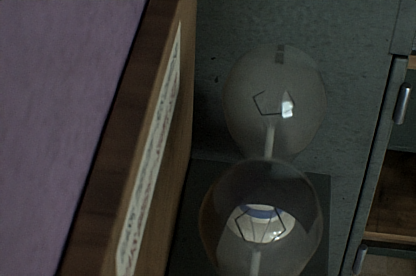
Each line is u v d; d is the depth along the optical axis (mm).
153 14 510
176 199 656
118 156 417
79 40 358
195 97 763
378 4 666
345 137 773
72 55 349
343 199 831
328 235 671
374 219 2008
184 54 586
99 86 413
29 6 278
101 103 424
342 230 864
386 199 2059
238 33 706
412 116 1712
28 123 296
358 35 691
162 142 518
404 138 1757
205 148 807
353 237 872
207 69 738
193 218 679
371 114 749
